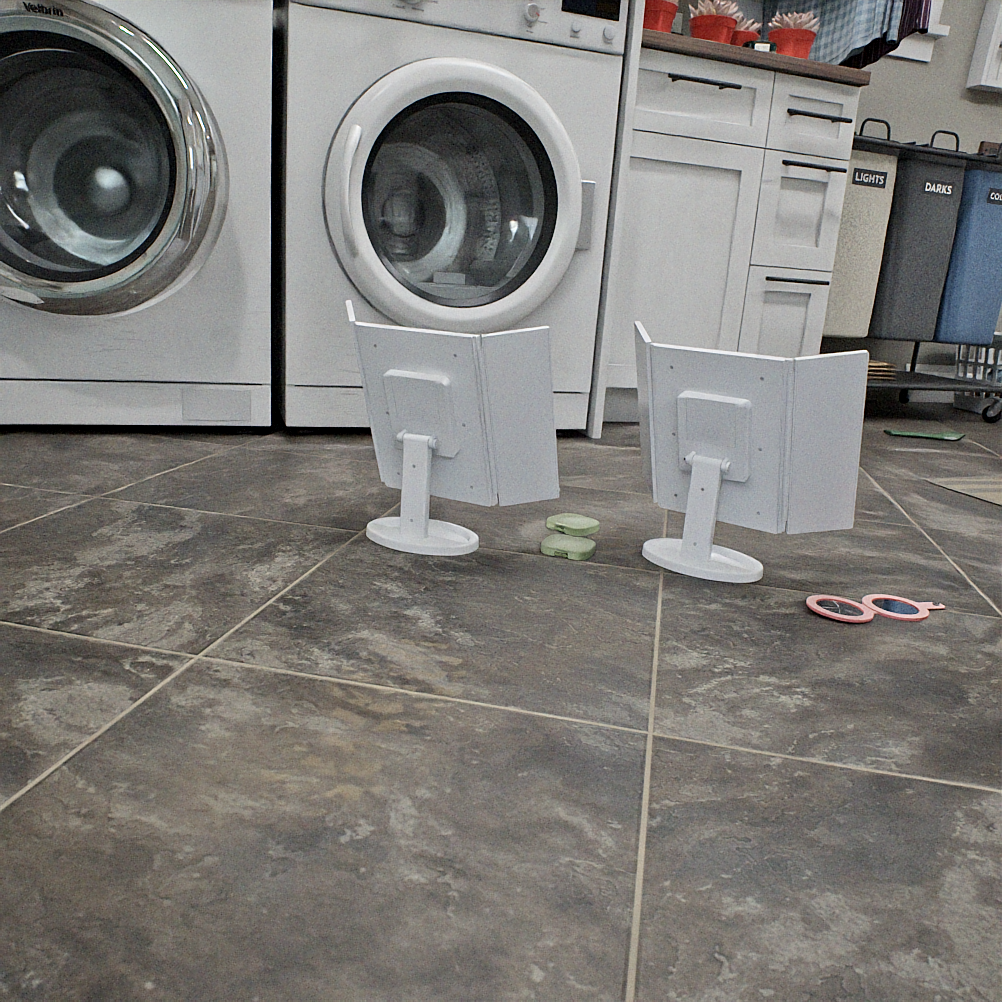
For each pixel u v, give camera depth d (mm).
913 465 1930
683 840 566
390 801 585
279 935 462
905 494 1632
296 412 1749
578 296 1874
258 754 629
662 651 855
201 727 660
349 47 1595
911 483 1736
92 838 526
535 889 511
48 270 1461
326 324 1718
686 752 674
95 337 1590
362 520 1218
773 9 2447
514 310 1783
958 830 596
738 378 1020
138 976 428
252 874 506
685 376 1061
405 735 668
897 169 2456
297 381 1730
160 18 1485
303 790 591
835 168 2114
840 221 2381
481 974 446
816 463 1042
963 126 2948
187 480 1364
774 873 540
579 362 1917
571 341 1897
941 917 510
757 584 1071
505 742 669
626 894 513
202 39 1514
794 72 2035
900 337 2564
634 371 2129
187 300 1624
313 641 821
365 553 1080
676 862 544
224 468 1457
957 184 2487
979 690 818
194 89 1405
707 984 449
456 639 847
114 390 1628
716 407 1041
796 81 2058
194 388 1674
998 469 1960
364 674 762
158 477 1370
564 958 460
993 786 654
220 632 827
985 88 2904
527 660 813
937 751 701
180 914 471
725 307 2162
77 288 1453
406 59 1632
